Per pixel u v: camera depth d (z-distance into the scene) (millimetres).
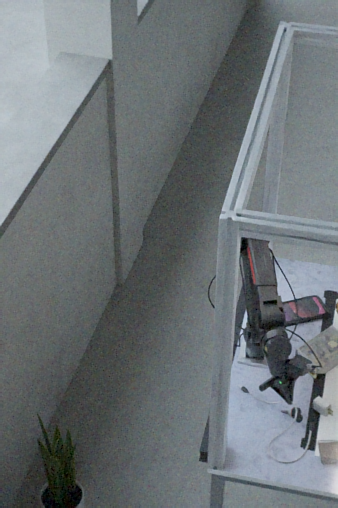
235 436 2411
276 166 2667
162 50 4014
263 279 2397
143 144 3989
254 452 2373
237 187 1881
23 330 2936
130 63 3460
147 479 3227
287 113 5004
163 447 3330
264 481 2317
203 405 3477
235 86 5214
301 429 2429
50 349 3243
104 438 3360
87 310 3610
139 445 3336
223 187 4502
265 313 2362
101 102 3298
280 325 2400
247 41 5610
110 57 3237
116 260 3880
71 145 3064
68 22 3191
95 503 3153
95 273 3625
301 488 2301
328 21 5809
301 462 2350
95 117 3262
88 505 3147
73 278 3355
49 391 3321
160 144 4296
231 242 1825
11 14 5875
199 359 3652
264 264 2415
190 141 4800
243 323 2723
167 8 3966
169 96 4297
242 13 5810
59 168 2990
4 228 2574
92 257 3544
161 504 3150
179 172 4594
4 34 5674
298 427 2434
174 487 3202
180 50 4344
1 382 2829
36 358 3112
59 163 2981
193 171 4601
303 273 2888
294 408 2441
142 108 3864
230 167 4627
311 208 4379
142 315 3836
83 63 3216
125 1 3257
